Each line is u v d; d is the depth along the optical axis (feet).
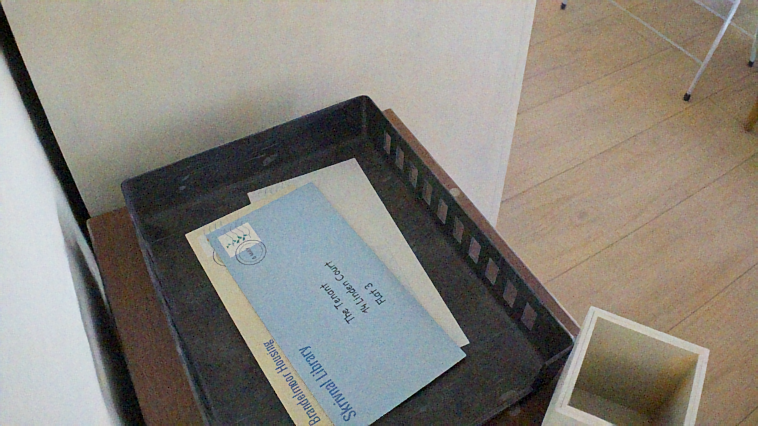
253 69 2.115
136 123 2.002
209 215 1.916
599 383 1.424
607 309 4.512
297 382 1.501
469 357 1.556
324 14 2.134
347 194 1.976
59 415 0.902
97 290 1.980
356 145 2.146
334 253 1.793
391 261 1.783
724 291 4.571
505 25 2.622
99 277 2.172
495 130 3.008
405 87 2.530
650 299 4.558
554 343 1.477
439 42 2.483
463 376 1.517
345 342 1.579
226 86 2.098
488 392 1.482
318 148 2.107
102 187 2.071
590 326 1.273
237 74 2.094
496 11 2.547
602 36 7.176
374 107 2.050
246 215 1.902
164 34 1.879
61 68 1.770
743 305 4.463
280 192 1.979
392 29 2.323
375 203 1.948
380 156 2.100
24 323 0.927
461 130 2.873
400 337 1.590
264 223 1.878
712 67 6.722
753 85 6.476
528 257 4.895
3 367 0.735
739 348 4.190
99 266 1.783
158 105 2.006
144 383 1.509
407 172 1.960
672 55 6.893
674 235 5.009
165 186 1.879
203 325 1.628
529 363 1.538
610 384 1.406
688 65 6.752
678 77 6.593
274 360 1.546
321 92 2.323
